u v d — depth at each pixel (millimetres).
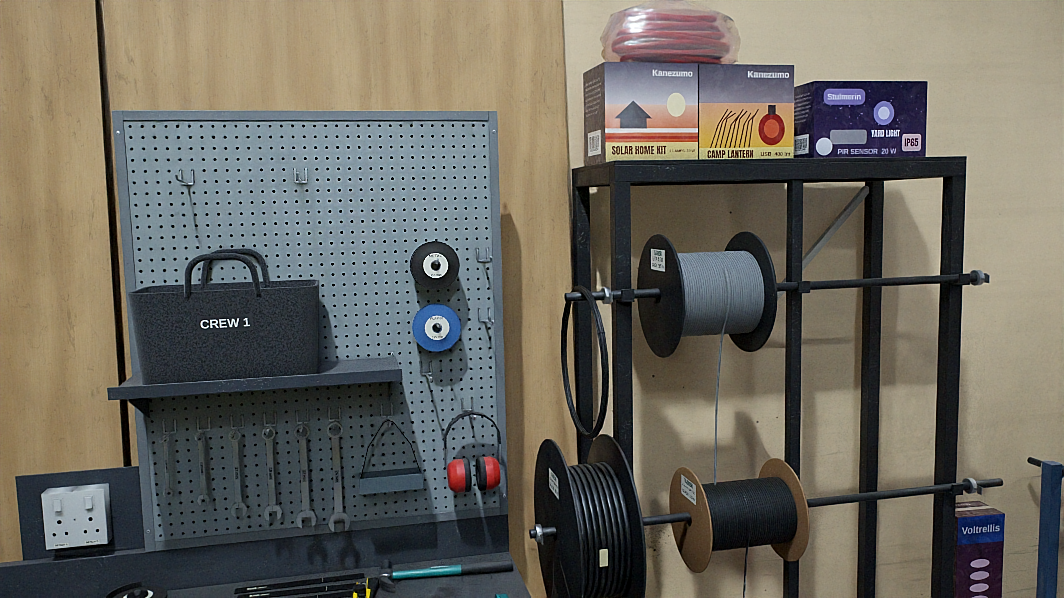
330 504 2027
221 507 1971
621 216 1978
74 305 2048
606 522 1881
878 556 2737
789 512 2052
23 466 2038
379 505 2053
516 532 2333
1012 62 2661
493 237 2046
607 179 2018
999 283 2733
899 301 2658
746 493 2059
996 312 2742
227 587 1969
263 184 1919
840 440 2662
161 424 1923
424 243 1961
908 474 2730
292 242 1946
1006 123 2678
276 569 2015
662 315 1983
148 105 2083
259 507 1990
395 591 1927
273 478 1928
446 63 2239
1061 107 2718
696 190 2470
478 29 2254
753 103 2129
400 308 2016
